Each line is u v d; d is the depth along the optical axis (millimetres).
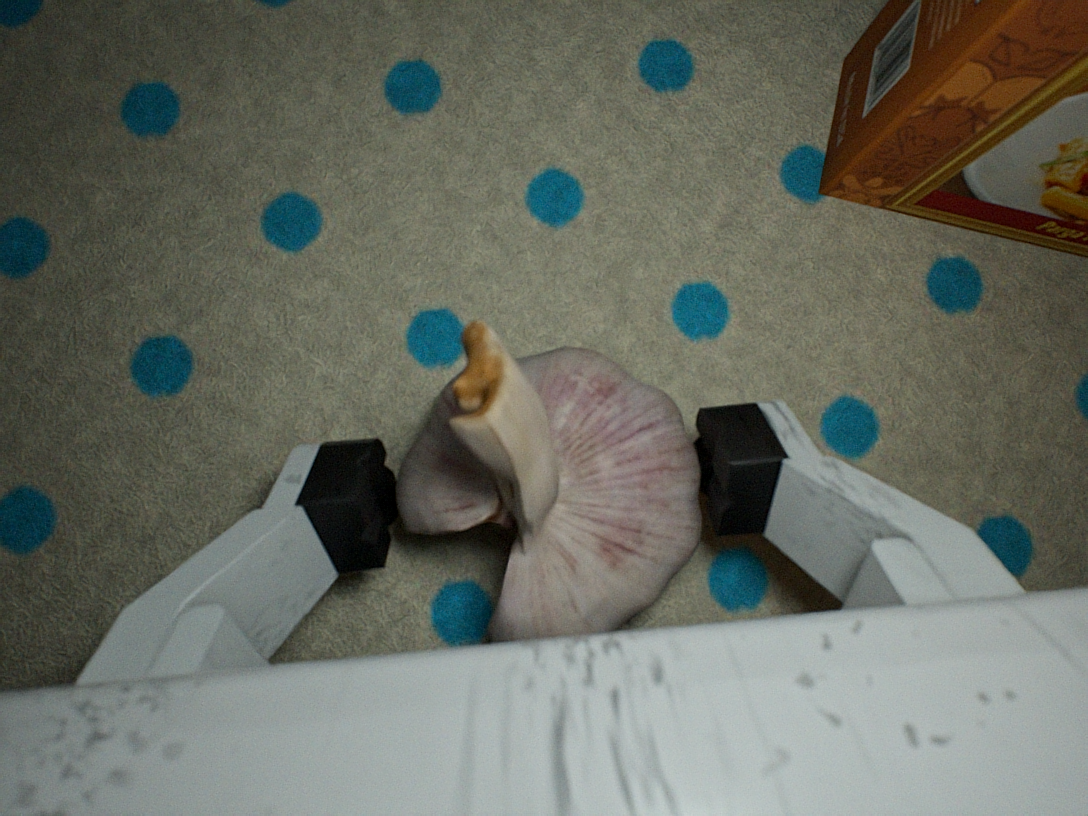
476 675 51
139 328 124
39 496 119
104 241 125
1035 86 89
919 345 128
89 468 120
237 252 126
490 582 120
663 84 133
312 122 129
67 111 128
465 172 129
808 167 132
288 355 124
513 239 128
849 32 136
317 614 119
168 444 121
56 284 124
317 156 129
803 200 131
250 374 123
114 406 122
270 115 129
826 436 126
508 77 132
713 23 135
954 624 51
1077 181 107
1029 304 130
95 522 119
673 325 127
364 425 123
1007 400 128
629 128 132
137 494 120
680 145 132
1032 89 89
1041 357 129
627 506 85
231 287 125
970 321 129
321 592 90
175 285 125
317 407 123
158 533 119
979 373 128
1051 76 86
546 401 87
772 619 54
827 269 130
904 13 109
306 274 126
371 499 90
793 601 122
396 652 118
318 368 124
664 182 130
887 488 75
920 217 131
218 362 123
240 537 77
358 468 88
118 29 130
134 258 125
